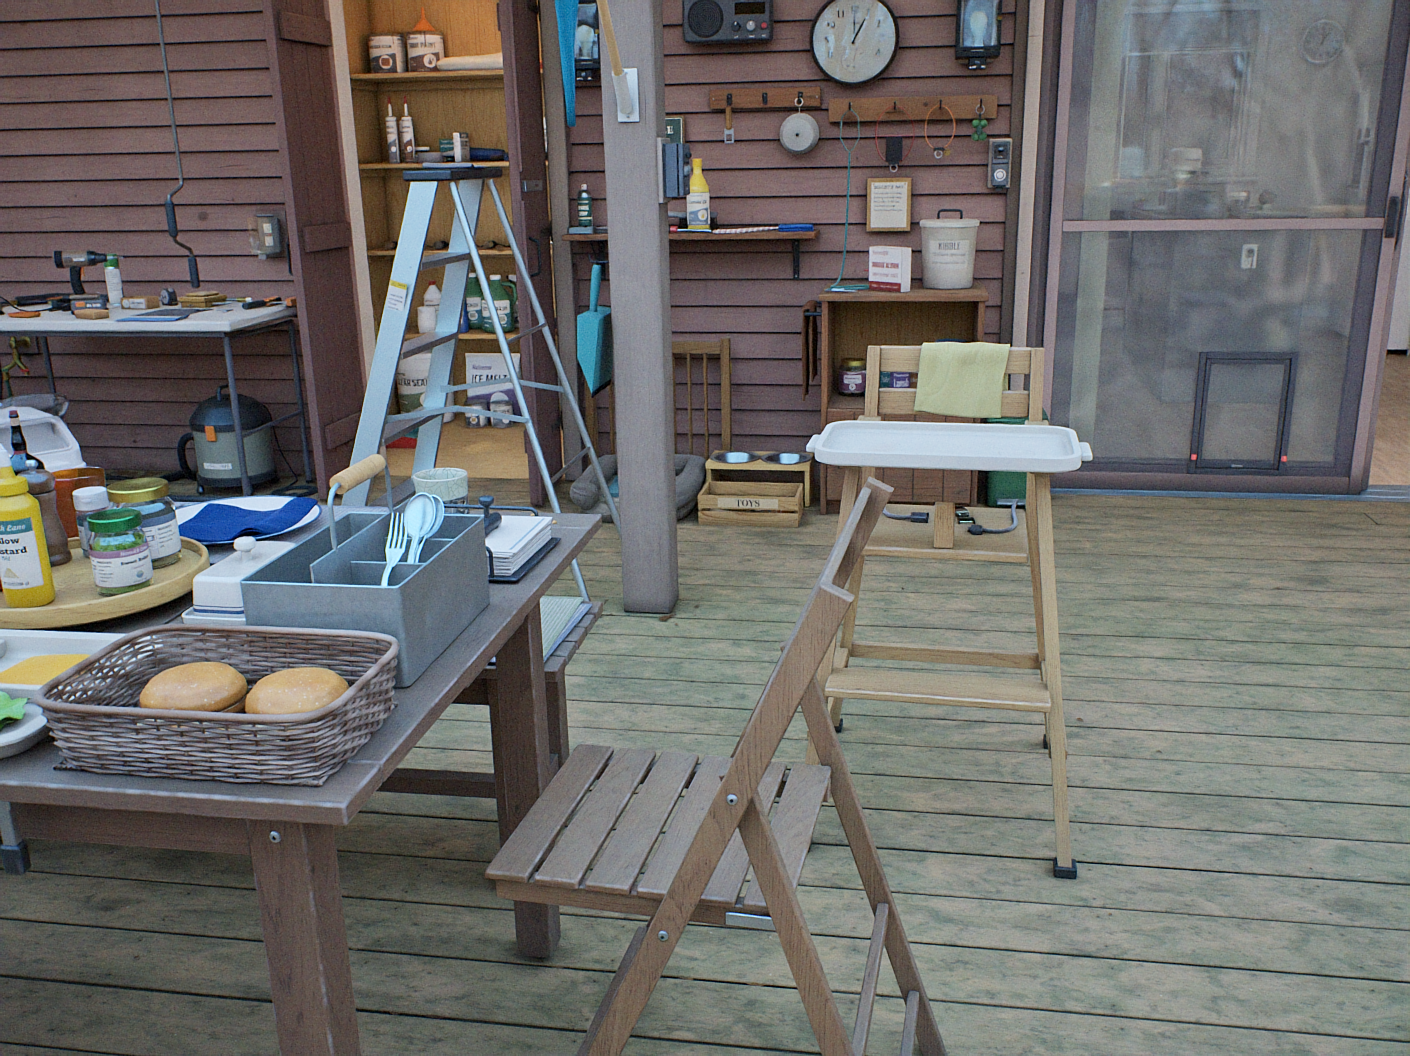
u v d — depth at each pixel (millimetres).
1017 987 1975
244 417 4899
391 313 3507
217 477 4926
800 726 2889
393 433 3689
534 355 4556
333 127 4785
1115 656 3256
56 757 1180
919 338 4699
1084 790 2575
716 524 4462
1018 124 4453
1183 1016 1902
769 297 4787
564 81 2658
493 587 1623
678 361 4926
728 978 2010
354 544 1390
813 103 4534
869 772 2667
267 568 1366
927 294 4278
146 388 5330
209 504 1958
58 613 1449
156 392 5326
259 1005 1968
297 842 1193
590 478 4580
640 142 3228
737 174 4679
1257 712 2914
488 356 6235
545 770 1981
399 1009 1952
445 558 1409
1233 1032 1866
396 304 3497
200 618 1503
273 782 1115
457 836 2448
